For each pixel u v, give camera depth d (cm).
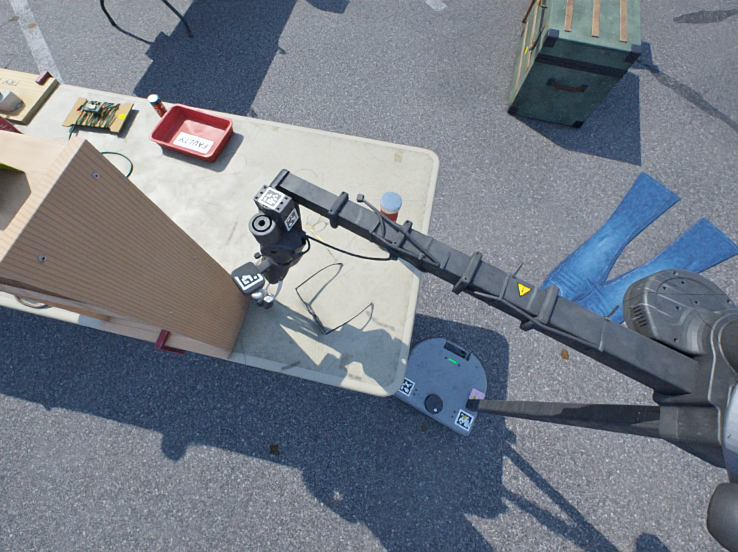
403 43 228.5
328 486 130.3
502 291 43.4
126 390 143.3
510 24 236.6
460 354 139.0
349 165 97.7
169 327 51.6
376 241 49.4
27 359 148.0
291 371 75.8
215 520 126.0
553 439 137.0
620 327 41.9
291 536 124.3
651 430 46.8
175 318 52.6
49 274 31.4
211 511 127.1
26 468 132.2
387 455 134.5
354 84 213.5
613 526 125.9
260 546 123.1
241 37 230.0
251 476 131.5
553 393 143.7
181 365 147.3
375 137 197.0
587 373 146.9
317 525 125.6
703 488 130.7
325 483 130.7
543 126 200.8
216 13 239.7
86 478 131.0
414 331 153.5
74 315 80.4
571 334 41.8
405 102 207.7
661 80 216.1
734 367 37.8
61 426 137.9
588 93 180.0
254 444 135.7
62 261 32.4
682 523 126.4
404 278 84.4
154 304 47.0
